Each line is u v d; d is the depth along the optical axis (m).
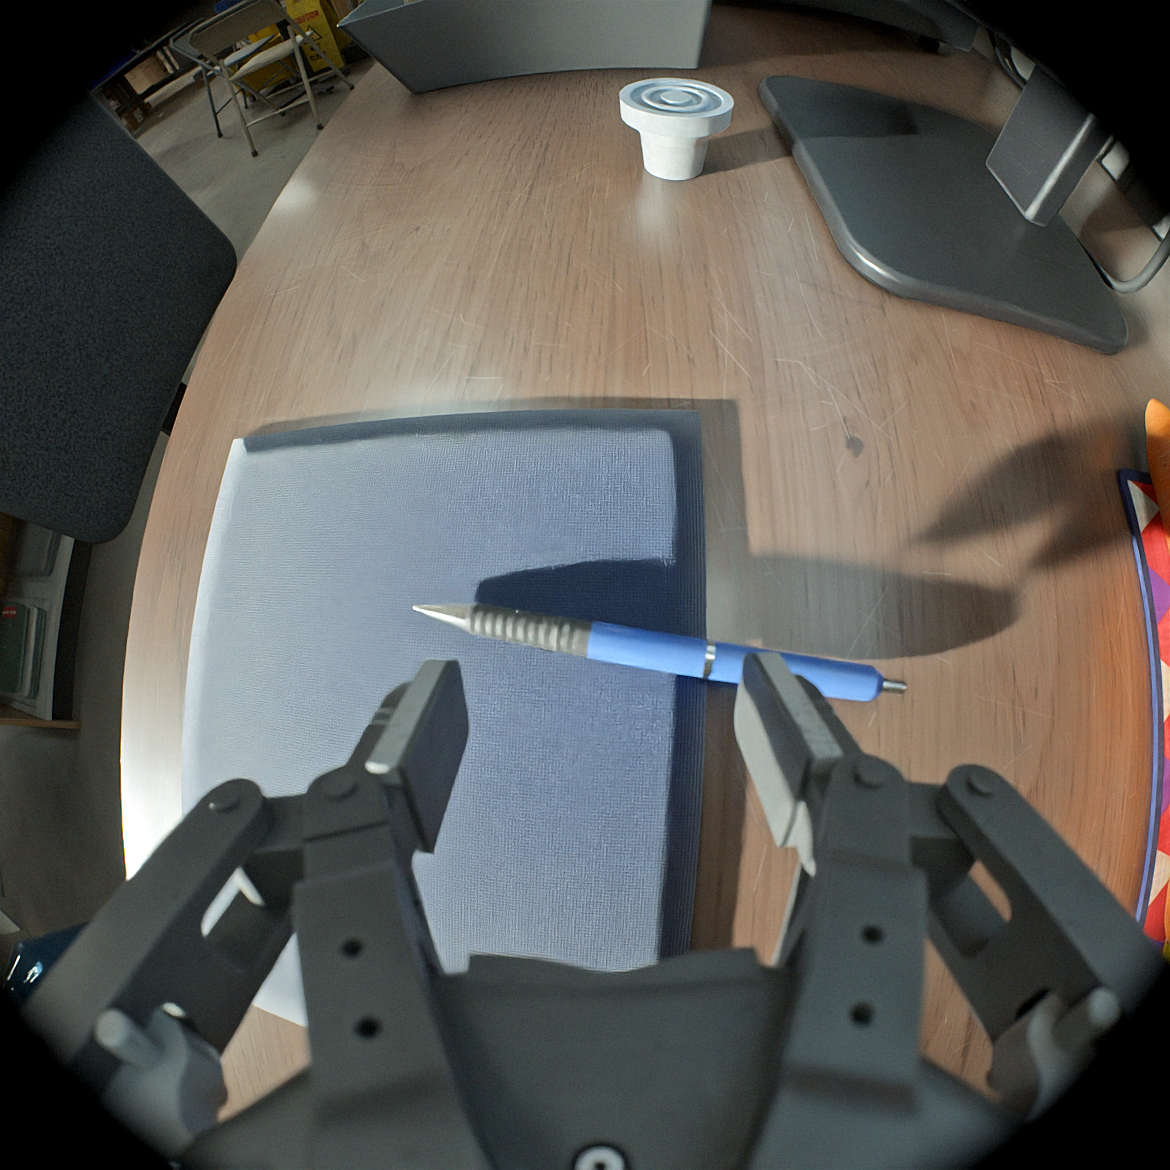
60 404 0.293
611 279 0.169
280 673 0.145
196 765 0.141
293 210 0.210
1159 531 0.122
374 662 0.142
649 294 0.166
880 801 0.058
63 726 0.896
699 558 0.140
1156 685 0.110
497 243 0.180
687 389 0.155
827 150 0.169
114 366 0.344
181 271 0.392
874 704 0.128
